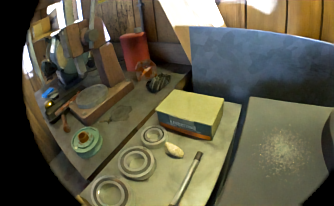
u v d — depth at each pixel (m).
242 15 0.501
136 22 0.711
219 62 0.437
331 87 0.305
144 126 0.364
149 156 0.264
